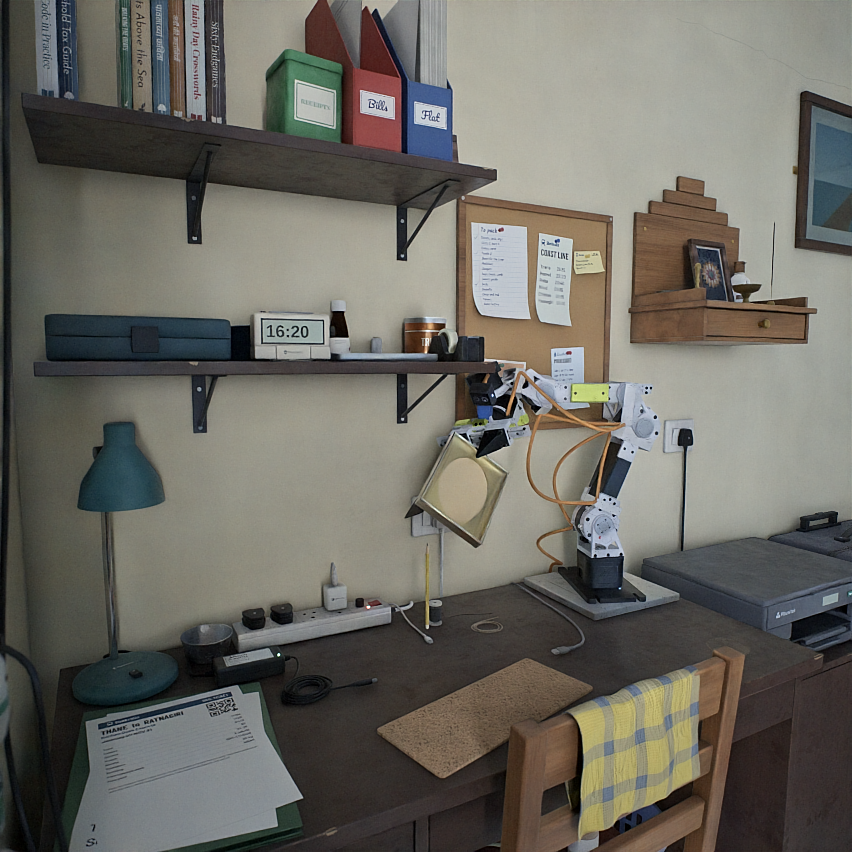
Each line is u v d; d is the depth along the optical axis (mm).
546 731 688
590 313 1544
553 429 1534
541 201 1462
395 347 1323
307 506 1264
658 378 1683
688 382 1738
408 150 1038
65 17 841
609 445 1400
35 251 1015
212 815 685
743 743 1212
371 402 1309
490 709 918
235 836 656
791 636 1348
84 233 1045
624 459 1347
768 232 1843
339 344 1214
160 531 1140
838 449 2102
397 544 1364
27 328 1019
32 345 1024
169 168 1041
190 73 919
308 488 1262
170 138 901
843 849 1448
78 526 1077
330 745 837
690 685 816
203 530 1174
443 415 1390
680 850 1358
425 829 774
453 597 1374
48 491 1052
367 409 1306
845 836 1446
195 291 1133
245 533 1211
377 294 1295
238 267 1164
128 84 878
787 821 1144
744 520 1901
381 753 820
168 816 682
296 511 1254
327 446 1273
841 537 1808
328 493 1282
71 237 1037
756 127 1783
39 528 1050
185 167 1036
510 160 1414
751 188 1793
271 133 930
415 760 804
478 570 1467
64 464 1060
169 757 787
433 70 1058
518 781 688
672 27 1606
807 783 1348
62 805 715
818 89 1900
